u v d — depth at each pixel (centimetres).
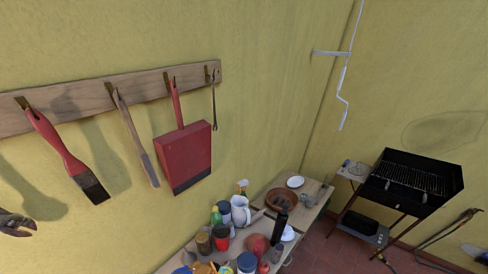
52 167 40.3
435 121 128.9
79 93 37.1
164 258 89.7
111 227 58.8
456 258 173.0
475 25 98.8
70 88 35.8
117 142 48.3
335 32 119.9
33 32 30.3
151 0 40.1
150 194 64.7
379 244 174.9
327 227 221.7
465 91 113.5
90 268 59.9
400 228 188.7
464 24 100.6
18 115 32.3
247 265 71.3
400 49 119.5
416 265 185.8
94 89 38.6
